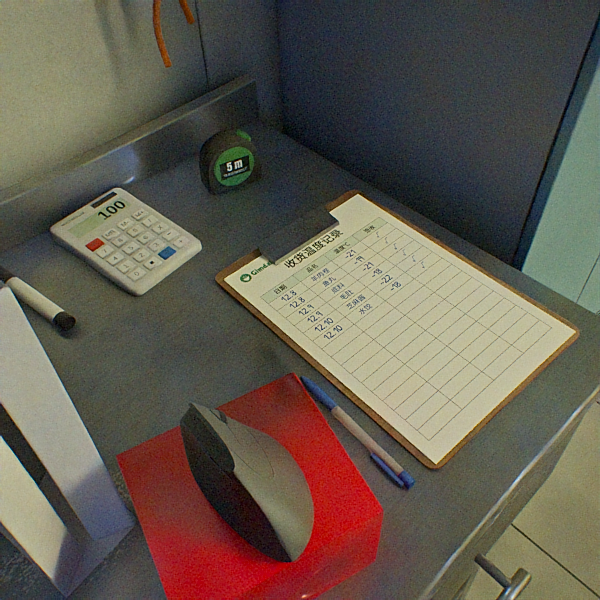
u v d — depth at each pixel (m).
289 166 0.835
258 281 0.693
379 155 0.881
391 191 0.904
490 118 0.718
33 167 0.747
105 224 0.738
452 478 0.544
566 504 1.408
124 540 0.515
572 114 0.650
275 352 0.633
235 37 0.856
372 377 0.607
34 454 0.530
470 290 0.679
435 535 0.513
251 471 0.390
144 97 0.802
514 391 0.596
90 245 0.712
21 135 0.717
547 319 0.651
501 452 0.559
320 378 0.612
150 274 0.691
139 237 0.723
